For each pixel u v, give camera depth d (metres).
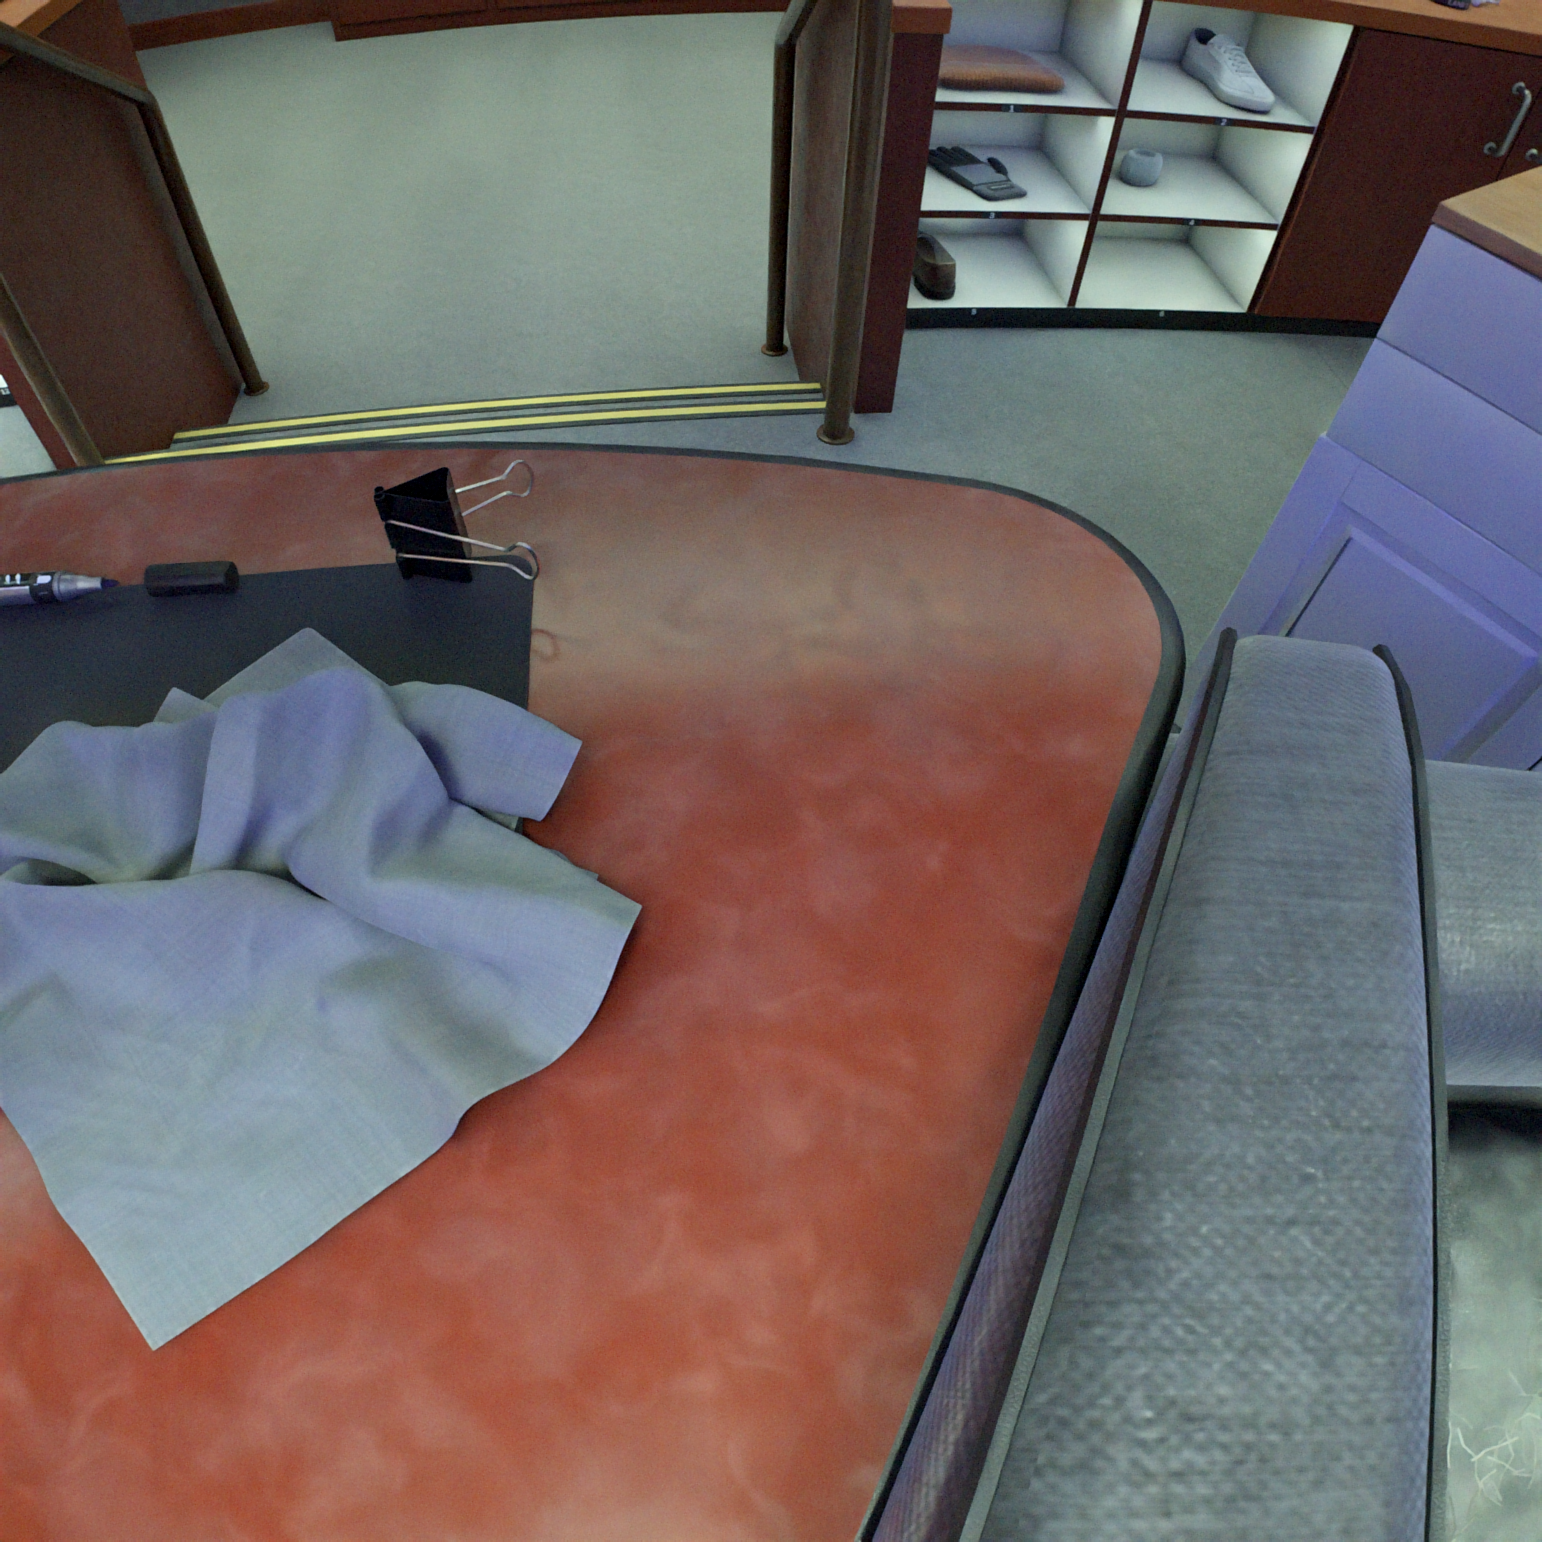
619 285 2.630
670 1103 0.332
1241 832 0.341
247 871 0.347
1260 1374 0.218
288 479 0.509
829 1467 0.269
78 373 1.630
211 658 0.436
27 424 1.803
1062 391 1.830
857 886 0.378
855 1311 0.295
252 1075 0.329
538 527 0.486
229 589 0.454
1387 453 0.922
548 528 0.486
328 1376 0.280
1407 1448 0.206
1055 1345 0.234
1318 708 0.395
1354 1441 0.205
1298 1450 0.205
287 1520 0.254
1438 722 1.044
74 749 0.391
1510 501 0.846
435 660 0.435
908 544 0.481
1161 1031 0.291
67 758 0.389
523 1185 0.316
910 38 1.213
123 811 0.371
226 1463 0.263
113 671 0.432
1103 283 1.978
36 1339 0.279
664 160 3.107
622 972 0.358
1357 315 1.926
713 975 0.358
